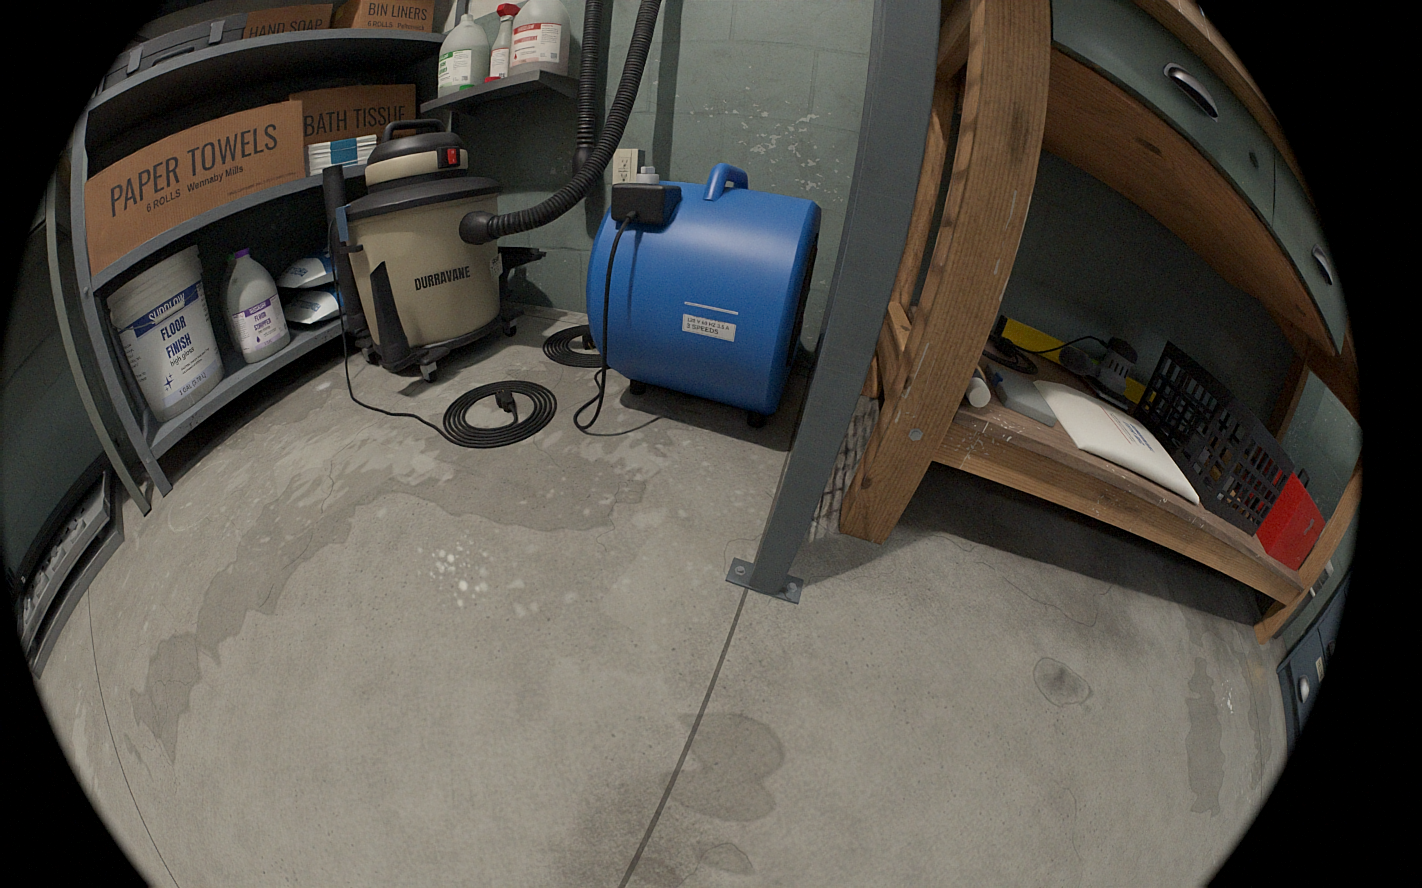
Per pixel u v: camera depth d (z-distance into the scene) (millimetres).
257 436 638
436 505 562
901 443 467
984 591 495
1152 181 240
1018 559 544
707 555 540
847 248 250
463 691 355
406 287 712
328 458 614
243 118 333
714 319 564
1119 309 591
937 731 338
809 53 604
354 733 282
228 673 263
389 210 586
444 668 371
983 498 668
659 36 674
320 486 556
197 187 317
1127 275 535
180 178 260
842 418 325
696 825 276
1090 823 173
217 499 475
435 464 634
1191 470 342
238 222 639
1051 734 298
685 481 654
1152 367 595
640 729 352
